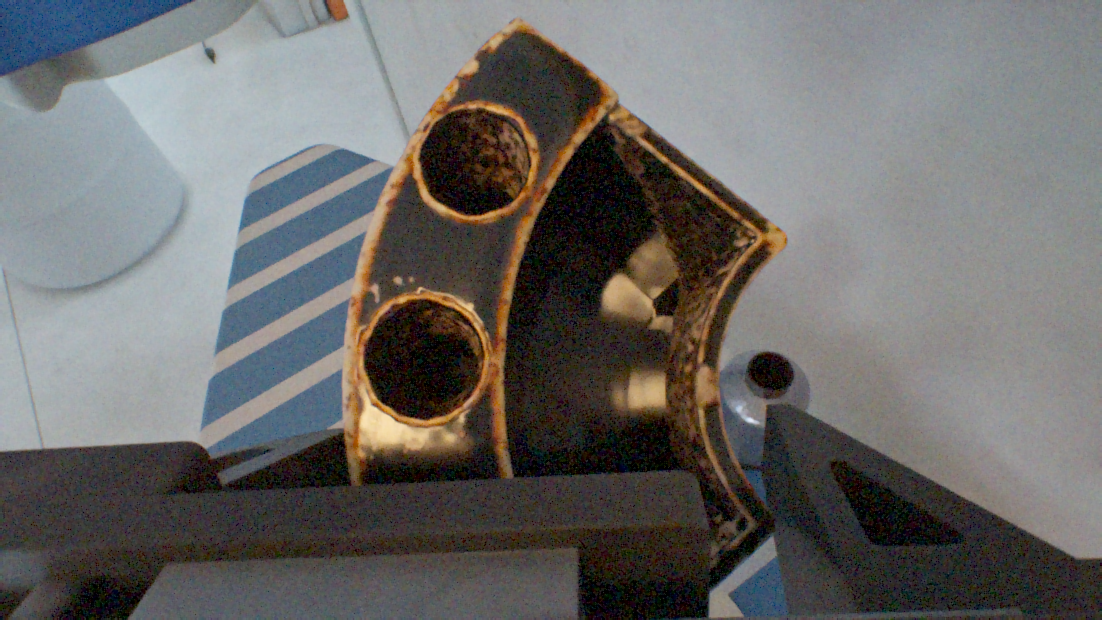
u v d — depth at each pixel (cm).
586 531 6.0
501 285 10.8
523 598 5.6
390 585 5.9
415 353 13.0
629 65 50.0
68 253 157.1
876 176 35.1
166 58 221.6
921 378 40.5
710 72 42.3
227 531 6.3
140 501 6.9
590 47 53.6
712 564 10.7
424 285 10.8
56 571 6.5
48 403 151.5
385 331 11.0
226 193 183.0
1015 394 34.9
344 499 6.6
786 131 39.2
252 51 218.6
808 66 35.1
